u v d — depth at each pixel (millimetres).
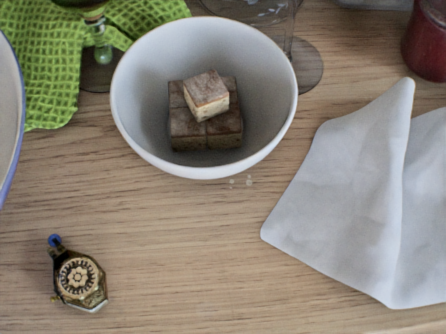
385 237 448
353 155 490
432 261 474
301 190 509
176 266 484
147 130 511
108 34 540
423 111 545
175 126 489
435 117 505
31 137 534
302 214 499
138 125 505
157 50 515
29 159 524
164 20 548
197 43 524
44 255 487
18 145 421
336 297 473
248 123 524
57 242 479
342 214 490
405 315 466
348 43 577
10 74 466
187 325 464
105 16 545
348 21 589
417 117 520
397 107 471
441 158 497
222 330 463
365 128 481
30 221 500
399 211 453
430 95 553
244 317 467
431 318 465
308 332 462
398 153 461
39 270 482
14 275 480
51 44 535
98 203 507
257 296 474
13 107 469
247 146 510
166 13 551
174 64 529
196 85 476
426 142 503
